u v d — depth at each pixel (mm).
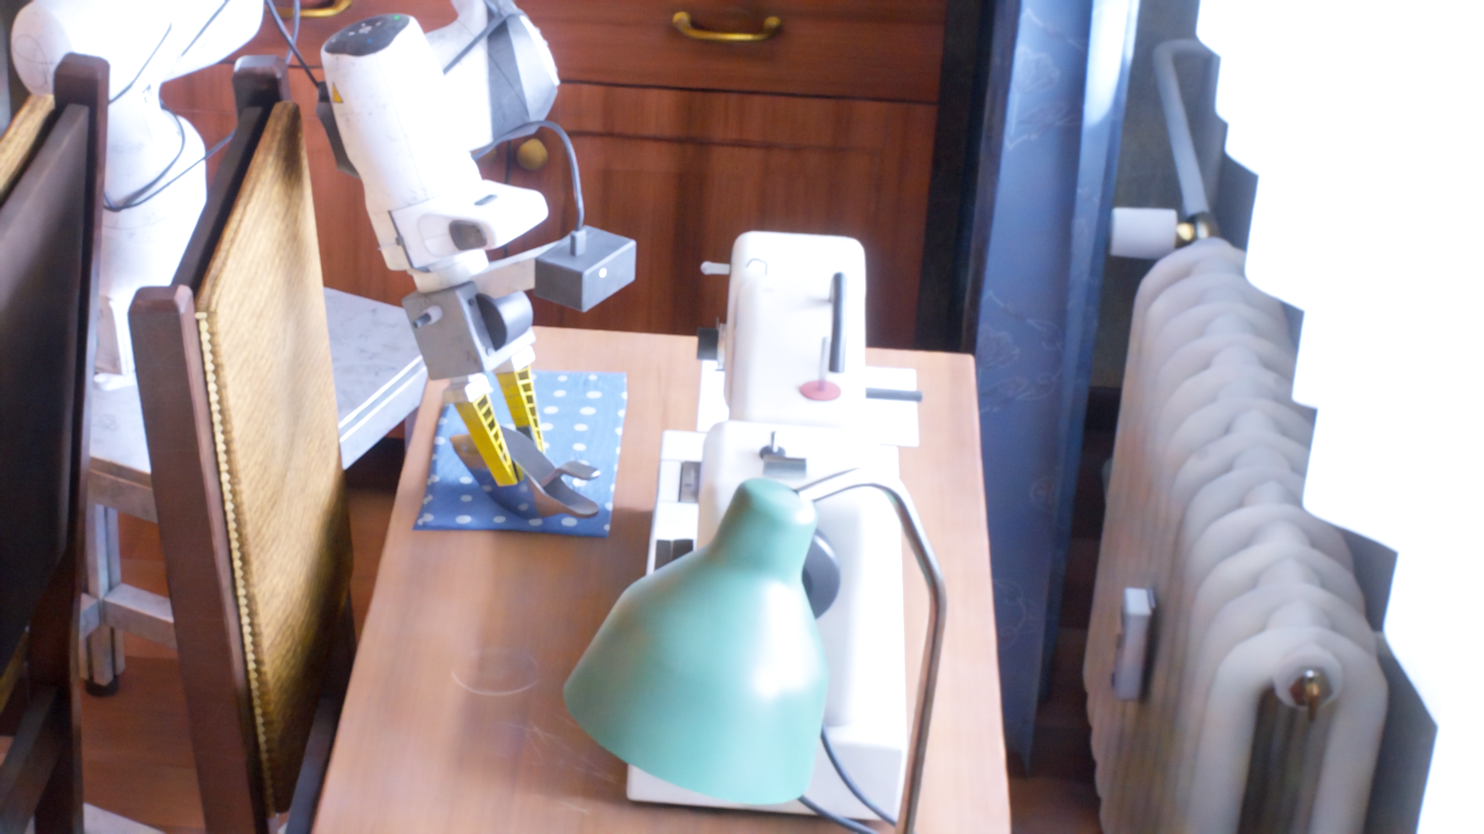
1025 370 3019
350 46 2195
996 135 3185
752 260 2094
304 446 2312
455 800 1990
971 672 2129
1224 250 2838
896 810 1957
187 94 3402
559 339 2554
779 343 2015
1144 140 3728
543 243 3444
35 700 2625
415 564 2242
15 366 2248
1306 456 2529
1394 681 2463
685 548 1933
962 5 3668
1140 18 3650
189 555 2096
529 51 2280
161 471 2064
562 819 1974
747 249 2133
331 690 2630
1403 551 1913
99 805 3192
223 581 2110
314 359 2333
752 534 1624
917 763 1791
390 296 3502
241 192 2199
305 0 3329
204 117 3423
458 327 2235
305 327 2302
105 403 2780
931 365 2523
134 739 3297
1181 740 2460
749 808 1970
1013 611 3150
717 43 3299
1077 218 2881
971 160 3489
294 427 2274
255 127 2323
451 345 2247
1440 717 2300
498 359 2248
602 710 1638
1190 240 2909
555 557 2253
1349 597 2374
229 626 2127
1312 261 2422
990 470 3074
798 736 1637
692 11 3284
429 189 2204
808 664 1636
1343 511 2712
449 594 2207
